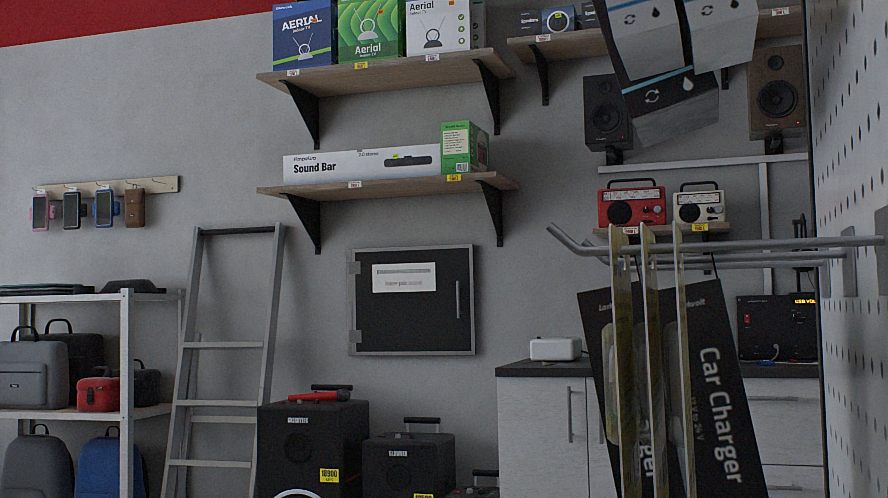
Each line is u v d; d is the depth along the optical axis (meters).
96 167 3.916
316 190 3.245
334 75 3.272
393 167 3.150
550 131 3.307
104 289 3.648
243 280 3.661
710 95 0.488
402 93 3.496
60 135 3.985
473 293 3.324
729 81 3.123
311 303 3.562
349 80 3.347
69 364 3.703
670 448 0.389
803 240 0.324
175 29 3.833
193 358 3.584
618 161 3.220
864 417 0.387
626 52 0.430
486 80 3.232
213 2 3.783
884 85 0.313
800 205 3.029
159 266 3.787
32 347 3.578
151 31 3.870
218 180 3.725
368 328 3.445
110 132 3.904
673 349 0.331
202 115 3.767
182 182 3.777
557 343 2.927
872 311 0.356
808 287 3.006
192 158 3.769
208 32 3.782
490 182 3.129
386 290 3.431
